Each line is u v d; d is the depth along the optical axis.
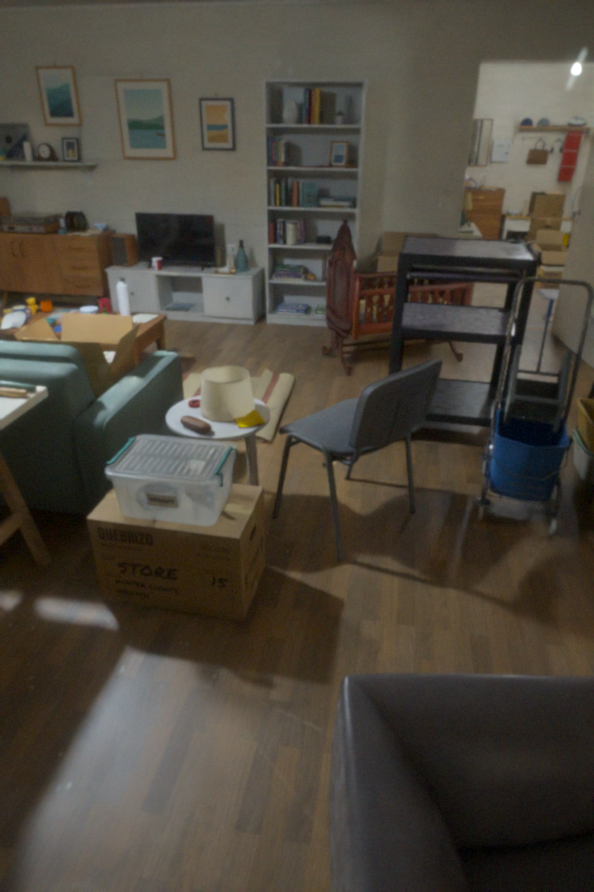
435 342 4.602
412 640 2.060
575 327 4.769
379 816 0.831
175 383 2.898
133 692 1.857
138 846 1.455
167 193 5.348
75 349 2.312
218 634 2.076
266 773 1.626
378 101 4.715
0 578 2.321
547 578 2.354
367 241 5.237
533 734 0.980
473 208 8.981
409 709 1.002
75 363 2.289
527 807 0.965
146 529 2.006
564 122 8.616
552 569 2.403
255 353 4.700
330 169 4.732
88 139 5.247
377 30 4.494
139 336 3.715
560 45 4.338
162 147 5.154
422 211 5.041
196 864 1.421
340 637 2.069
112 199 5.462
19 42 4.973
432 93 4.624
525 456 2.521
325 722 1.770
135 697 1.841
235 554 1.981
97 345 2.529
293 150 4.964
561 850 1.019
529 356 4.706
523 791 0.961
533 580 2.343
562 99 8.489
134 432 2.478
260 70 4.759
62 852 1.441
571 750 0.974
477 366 4.490
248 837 1.477
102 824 1.501
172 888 1.375
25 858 1.427
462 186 4.896
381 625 2.121
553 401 2.575
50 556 2.444
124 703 1.821
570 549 2.520
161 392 2.727
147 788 1.585
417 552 2.493
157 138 5.126
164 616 2.150
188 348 4.792
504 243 3.204
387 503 2.820
